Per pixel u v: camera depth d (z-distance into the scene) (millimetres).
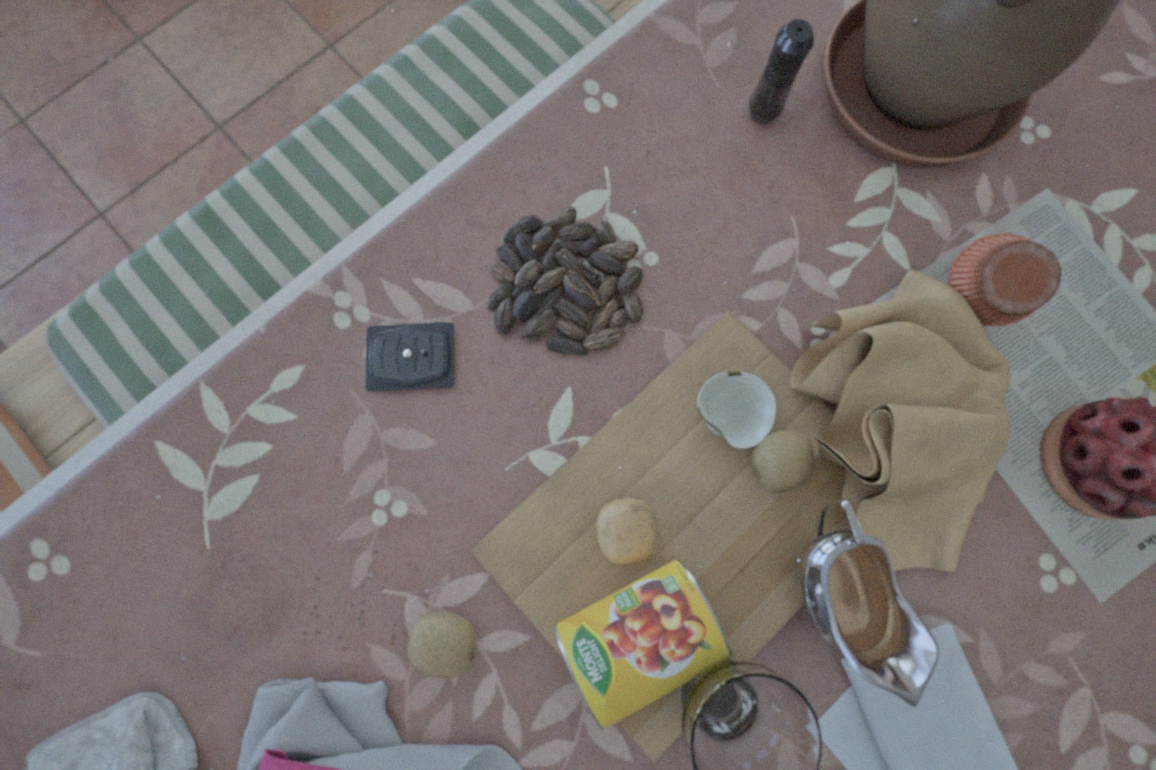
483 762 454
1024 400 516
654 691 403
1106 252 546
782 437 465
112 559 482
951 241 547
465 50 880
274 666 469
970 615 480
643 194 554
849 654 400
